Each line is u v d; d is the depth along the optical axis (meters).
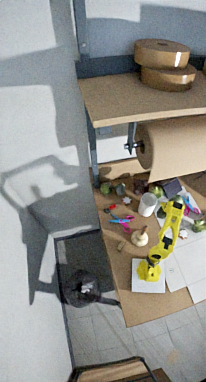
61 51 0.472
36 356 0.634
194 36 0.480
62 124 0.695
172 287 0.681
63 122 0.689
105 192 0.965
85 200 1.219
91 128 0.670
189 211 0.884
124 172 1.001
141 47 0.395
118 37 0.466
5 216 0.787
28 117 0.633
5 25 0.371
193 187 0.972
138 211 0.909
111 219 0.894
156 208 0.910
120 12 0.404
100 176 0.984
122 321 1.279
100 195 0.982
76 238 1.738
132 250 0.795
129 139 0.574
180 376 0.957
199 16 0.420
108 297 1.403
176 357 1.058
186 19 0.430
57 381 0.710
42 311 0.903
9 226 0.805
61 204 1.195
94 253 1.640
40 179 0.940
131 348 1.145
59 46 0.458
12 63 0.464
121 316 1.304
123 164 0.940
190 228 0.830
